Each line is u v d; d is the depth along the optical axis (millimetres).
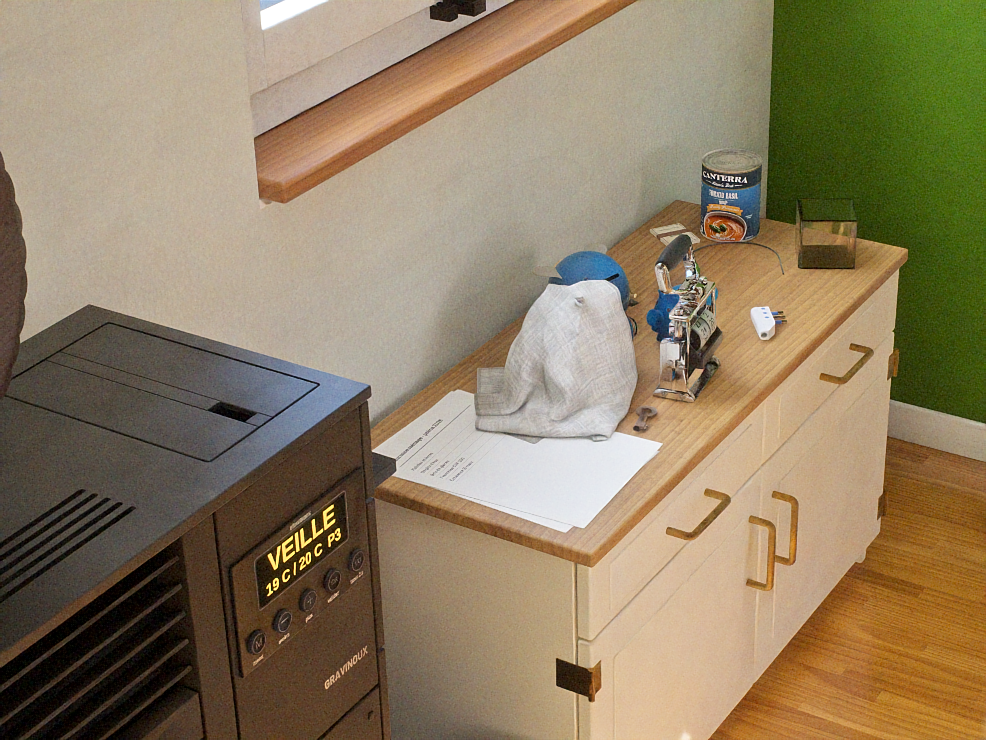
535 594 2294
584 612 2267
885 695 2840
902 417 3441
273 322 2280
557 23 2637
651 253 2894
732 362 2594
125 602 1559
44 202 1916
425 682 2462
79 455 1622
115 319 1838
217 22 2072
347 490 1717
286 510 1652
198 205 2115
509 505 2301
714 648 2608
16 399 1711
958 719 2788
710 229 2922
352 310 2412
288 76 2309
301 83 2353
